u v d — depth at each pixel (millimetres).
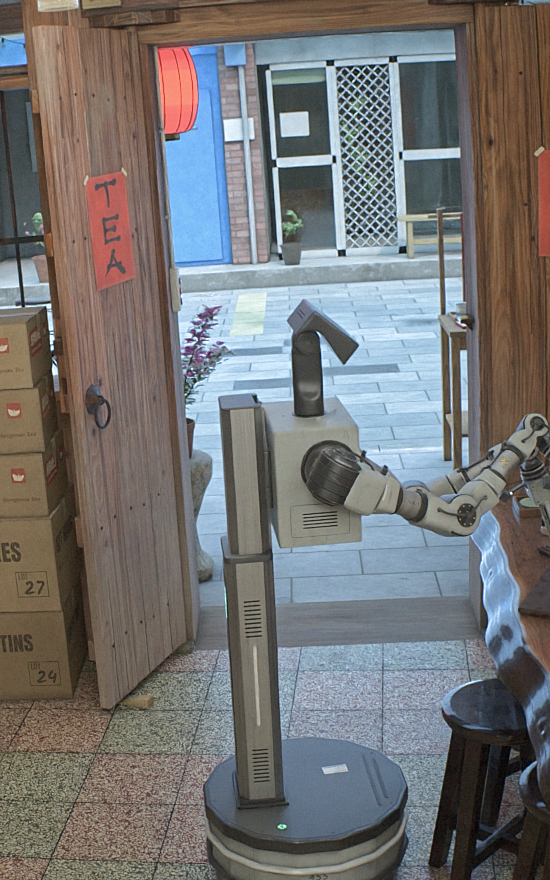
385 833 3023
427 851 3270
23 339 4012
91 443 3958
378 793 3096
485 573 3245
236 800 3121
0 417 4102
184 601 4653
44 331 4255
